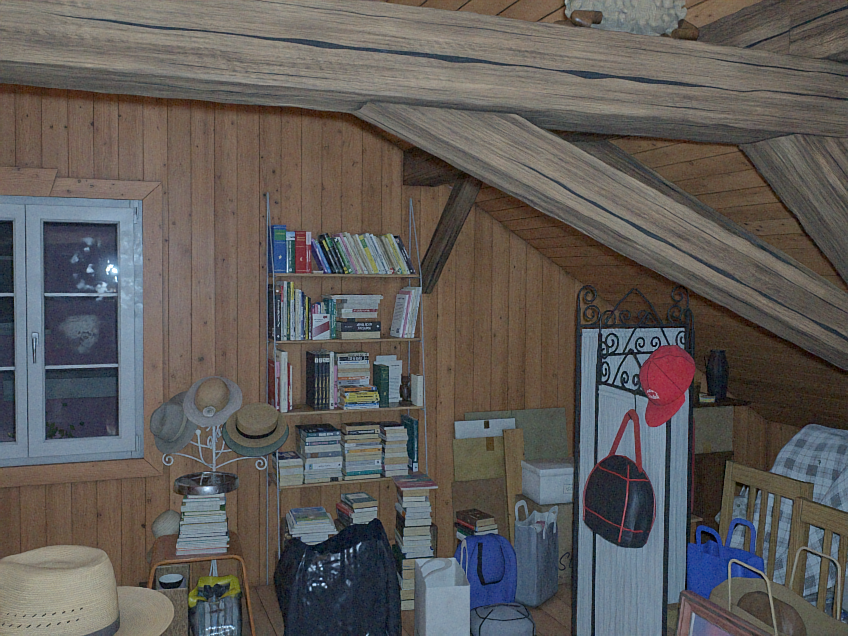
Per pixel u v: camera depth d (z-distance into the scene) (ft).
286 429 13.363
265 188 14.218
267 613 13.274
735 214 10.356
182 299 13.809
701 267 6.102
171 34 4.559
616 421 9.544
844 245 6.798
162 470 13.754
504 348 15.964
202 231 13.876
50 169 12.925
